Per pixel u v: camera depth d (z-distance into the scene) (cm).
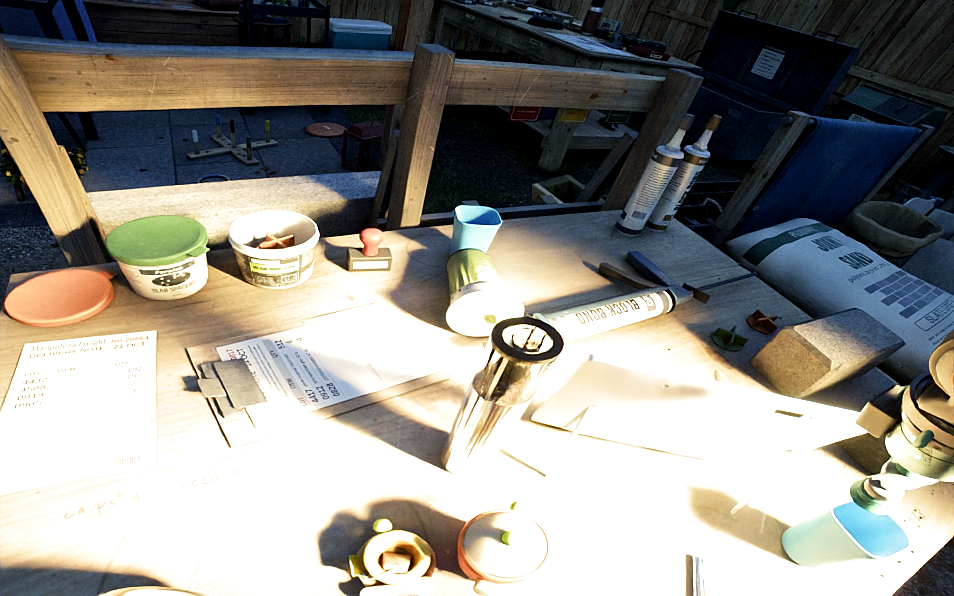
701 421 43.8
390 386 57.8
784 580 45.7
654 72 261.9
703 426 44.8
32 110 54.0
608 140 302.7
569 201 161.7
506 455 53.4
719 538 48.6
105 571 36.4
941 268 146.6
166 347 56.3
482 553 37.0
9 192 187.5
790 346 66.8
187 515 41.2
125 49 61.2
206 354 56.3
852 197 178.9
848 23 405.1
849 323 70.7
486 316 65.2
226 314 62.6
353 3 441.9
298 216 69.8
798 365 66.1
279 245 66.8
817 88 354.3
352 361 59.7
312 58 68.0
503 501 48.7
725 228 154.4
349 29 420.7
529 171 289.1
